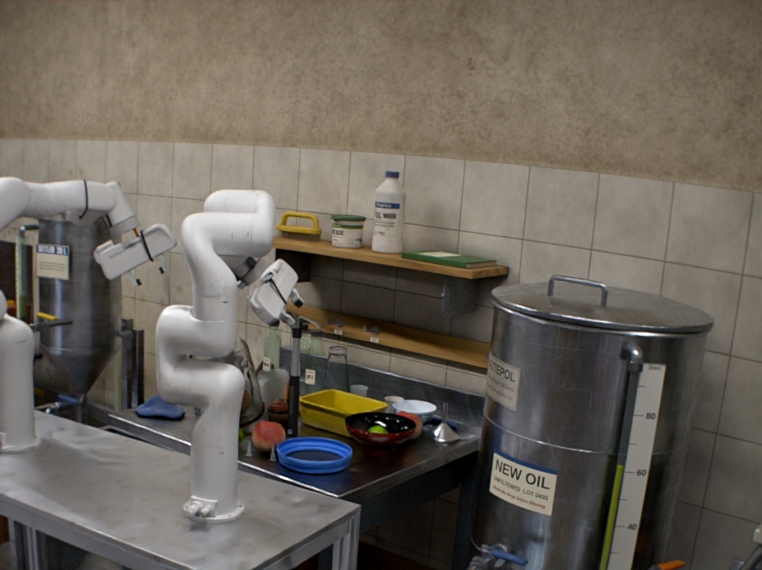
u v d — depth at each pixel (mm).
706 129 2030
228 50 2879
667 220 2139
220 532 1758
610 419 1781
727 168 2021
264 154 2869
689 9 1983
